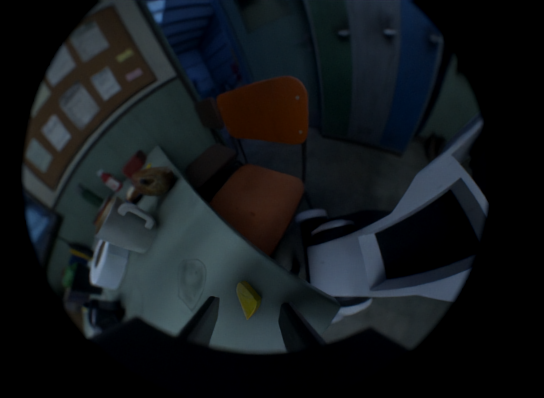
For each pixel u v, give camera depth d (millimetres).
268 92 300
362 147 953
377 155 831
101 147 473
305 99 254
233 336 57
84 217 407
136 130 654
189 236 149
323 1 266
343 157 975
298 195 444
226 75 7967
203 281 102
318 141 1225
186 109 906
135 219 145
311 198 863
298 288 76
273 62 1007
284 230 381
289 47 794
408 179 571
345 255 145
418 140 652
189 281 105
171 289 101
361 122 801
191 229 156
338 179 868
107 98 397
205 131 1126
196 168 857
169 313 78
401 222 102
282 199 458
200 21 3908
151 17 304
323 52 579
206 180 715
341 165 934
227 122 503
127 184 526
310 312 59
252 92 328
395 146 681
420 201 64
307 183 958
